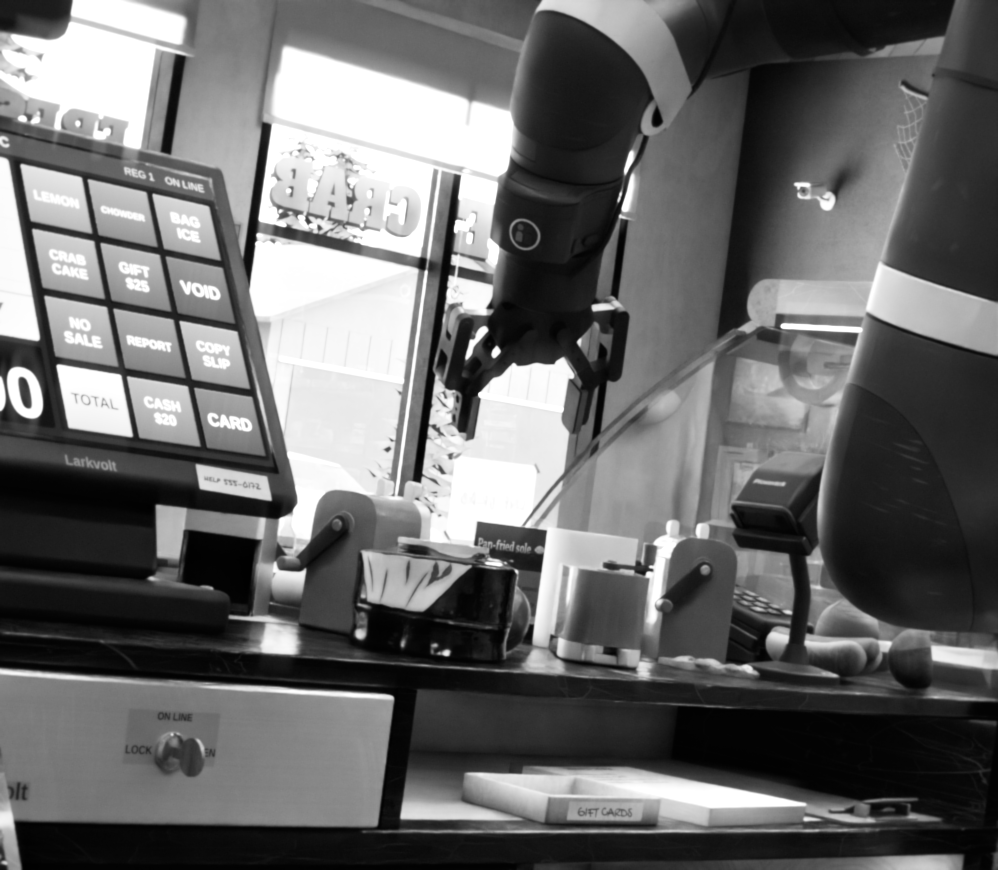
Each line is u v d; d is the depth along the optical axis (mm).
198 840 1455
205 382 1632
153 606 1535
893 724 2146
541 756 2199
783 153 9235
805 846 1877
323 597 1786
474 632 1651
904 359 1332
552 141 1576
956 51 1325
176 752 1419
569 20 1549
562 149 1580
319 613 1786
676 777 2013
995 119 1302
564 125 1568
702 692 1776
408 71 8152
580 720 2246
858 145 8960
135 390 1581
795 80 9232
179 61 7489
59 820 1372
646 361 9108
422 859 1588
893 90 8863
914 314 1328
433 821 1643
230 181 7674
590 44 1545
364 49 8008
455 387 1678
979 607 1372
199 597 1562
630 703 2293
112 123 7427
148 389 1590
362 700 1530
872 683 2094
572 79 1553
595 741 2263
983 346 1320
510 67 8486
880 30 1571
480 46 8377
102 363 1572
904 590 1357
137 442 1562
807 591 1993
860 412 1355
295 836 1510
